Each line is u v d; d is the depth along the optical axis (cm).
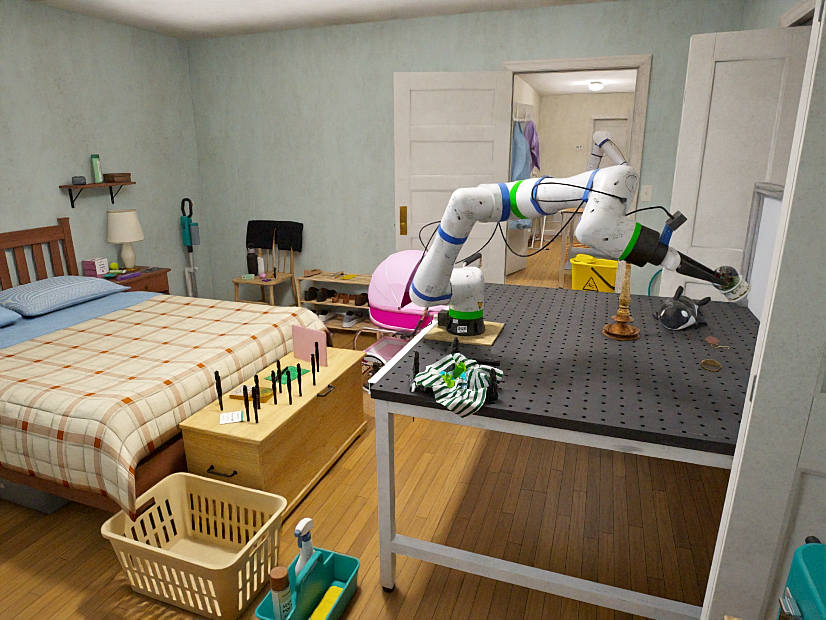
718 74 235.9
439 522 217.2
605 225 130.9
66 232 360.0
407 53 393.7
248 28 412.8
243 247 490.4
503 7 357.3
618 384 161.9
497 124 377.8
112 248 402.7
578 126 907.8
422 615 172.8
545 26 358.1
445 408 153.2
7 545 202.5
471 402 147.9
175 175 456.4
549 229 971.0
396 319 321.3
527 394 155.6
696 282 261.3
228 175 474.8
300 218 462.0
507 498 232.0
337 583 185.6
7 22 314.7
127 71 399.9
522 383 163.1
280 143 448.9
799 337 99.9
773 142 231.5
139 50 408.2
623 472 250.1
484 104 375.3
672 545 202.7
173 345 253.2
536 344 196.1
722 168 244.4
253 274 446.4
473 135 380.6
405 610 174.7
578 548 201.9
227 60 444.5
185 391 213.9
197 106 466.4
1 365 228.1
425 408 156.6
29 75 330.8
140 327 279.9
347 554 199.7
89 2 332.9
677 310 210.6
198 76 457.9
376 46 399.9
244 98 448.8
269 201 467.8
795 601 64.2
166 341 258.7
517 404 149.5
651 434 134.4
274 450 206.3
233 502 197.8
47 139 346.3
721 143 242.1
